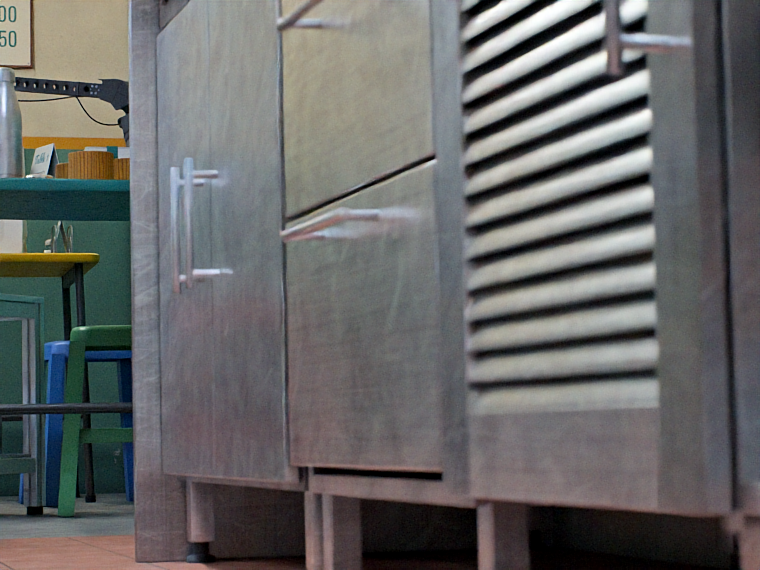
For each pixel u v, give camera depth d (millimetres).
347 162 2109
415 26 1885
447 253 1796
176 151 3006
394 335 1949
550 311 1595
